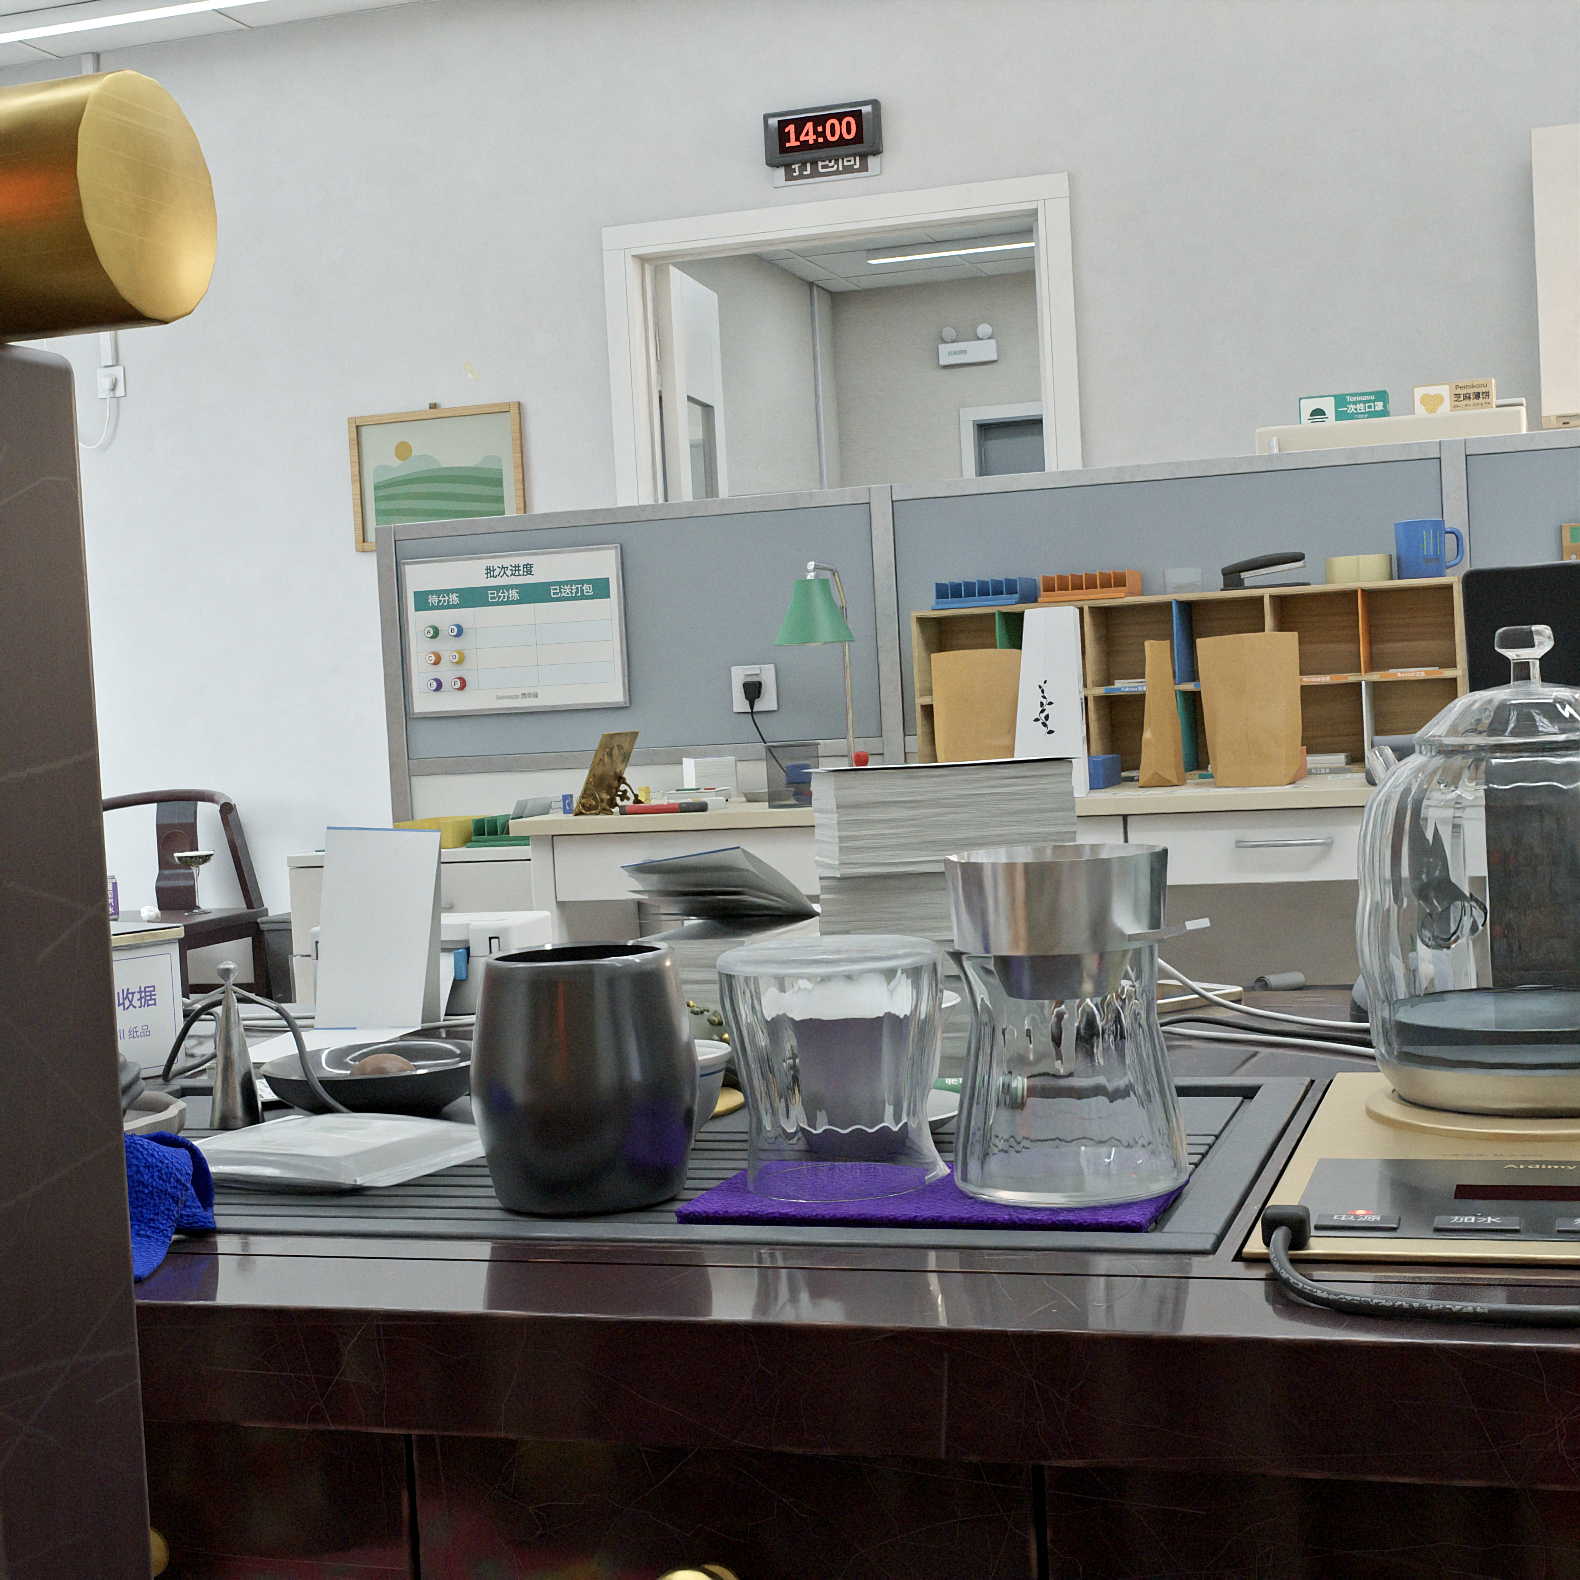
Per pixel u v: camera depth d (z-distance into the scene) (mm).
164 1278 897
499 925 1596
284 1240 952
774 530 4295
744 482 9840
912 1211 921
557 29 6125
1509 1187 905
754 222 5979
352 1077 1189
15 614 307
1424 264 5504
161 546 6564
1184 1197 968
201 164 310
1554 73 5394
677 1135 988
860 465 11141
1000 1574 802
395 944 1525
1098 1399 757
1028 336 10865
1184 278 5673
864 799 1227
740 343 9861
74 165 284
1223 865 3452
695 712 4361
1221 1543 778
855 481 11153
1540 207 5125
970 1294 810
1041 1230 901
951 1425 773
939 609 4021
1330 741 4002
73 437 321
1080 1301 793
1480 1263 811
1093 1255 855
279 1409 849
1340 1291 763
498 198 6201
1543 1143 988
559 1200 972
